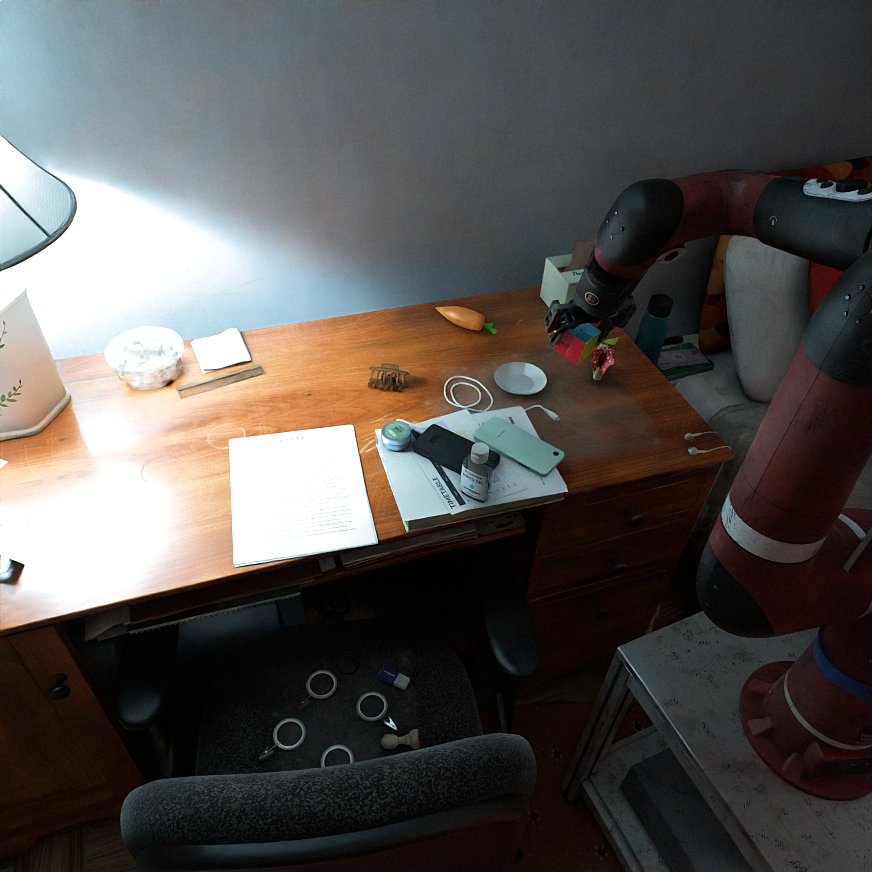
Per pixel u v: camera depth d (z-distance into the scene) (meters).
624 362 1.495
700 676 1.132
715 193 0.936
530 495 1.170
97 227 1.381
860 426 0.638
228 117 1.325
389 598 1.613
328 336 1.523
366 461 1.258
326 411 1.349
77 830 1.490
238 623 1.708
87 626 1.116
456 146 1.506
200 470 1.227
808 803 0.998
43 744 1.239
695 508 1.405
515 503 1.181
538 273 1.801
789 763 1.019
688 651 1.164
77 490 1.184
